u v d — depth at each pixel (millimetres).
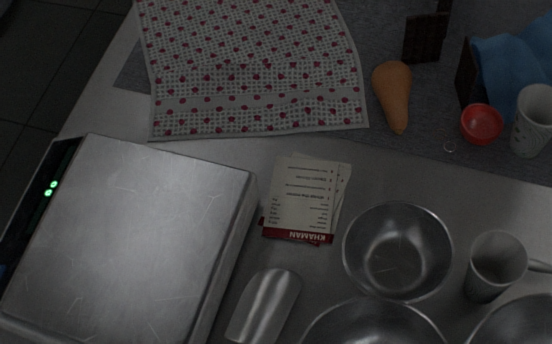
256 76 1127
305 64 1127
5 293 874
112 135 1097
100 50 2333
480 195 996
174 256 865
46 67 2313
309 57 1140
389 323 873
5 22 2451
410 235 961
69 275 860
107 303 837
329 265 956
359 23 1184
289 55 1152
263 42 1171
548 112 987
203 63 1156
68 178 937
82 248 879
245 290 920
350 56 1143
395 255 953
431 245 940
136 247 875
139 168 937
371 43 1158
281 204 1004
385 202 939
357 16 1193
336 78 1120
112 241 882
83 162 949
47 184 979
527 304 830
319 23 1186
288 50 1158
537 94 974
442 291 924
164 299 836
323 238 972
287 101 1092
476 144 1021
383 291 924
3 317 854
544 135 947
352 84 1111
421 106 1083
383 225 961
